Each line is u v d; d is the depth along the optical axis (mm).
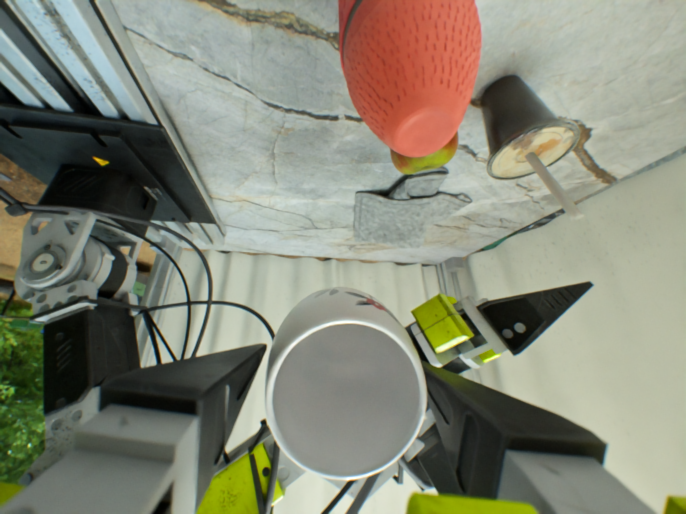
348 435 110
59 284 216
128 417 52
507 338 145
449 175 361
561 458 54
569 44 200
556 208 449
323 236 565
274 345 98
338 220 492
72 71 183
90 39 164
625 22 185
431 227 523
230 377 72
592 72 221
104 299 234
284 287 667
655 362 327
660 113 259
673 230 317
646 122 271
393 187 389
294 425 104
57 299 206
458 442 73
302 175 360
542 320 136
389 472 171
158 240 489
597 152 315
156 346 258
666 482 312
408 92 81
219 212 460
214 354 88
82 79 189
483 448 62
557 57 209
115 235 284
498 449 57
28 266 212
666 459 314
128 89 199
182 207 356
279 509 479
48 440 173
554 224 488
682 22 183
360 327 155
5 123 215
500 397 76
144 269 3539
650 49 202
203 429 58
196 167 343
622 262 367
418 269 752
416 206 392
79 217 237
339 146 308
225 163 335
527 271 524
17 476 7506
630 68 217
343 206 442
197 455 57
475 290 662
